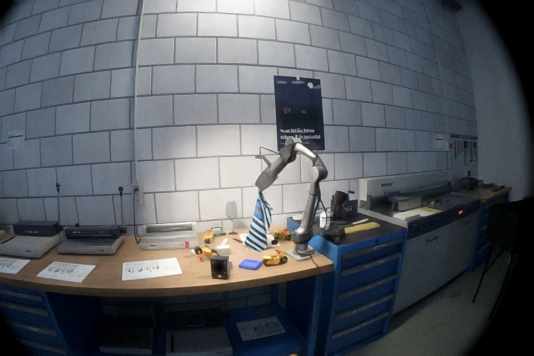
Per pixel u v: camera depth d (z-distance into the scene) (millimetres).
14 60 1342
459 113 2593
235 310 1793
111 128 1644
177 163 1778
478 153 2804
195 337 1356
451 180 2404
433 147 2433
